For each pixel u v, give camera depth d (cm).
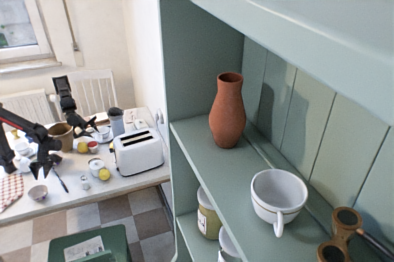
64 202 155.7
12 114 149.7
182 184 84.4
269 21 19.4
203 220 80.4
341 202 47.7
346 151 44.3
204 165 58.3
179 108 69.6
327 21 15.7
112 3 243.4
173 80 64.9
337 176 47.2
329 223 47.2
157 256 212.5
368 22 15.6
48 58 259.4
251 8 21.0
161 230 229.9
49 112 265.7
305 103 50.7
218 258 74.0
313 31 15.9
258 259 42.4
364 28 14.8
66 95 158.5
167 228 231.3
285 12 17.9
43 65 247.4
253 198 44.8
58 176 169.3
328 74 15.6
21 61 254.5
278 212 42.0
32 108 258.0
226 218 48.1
